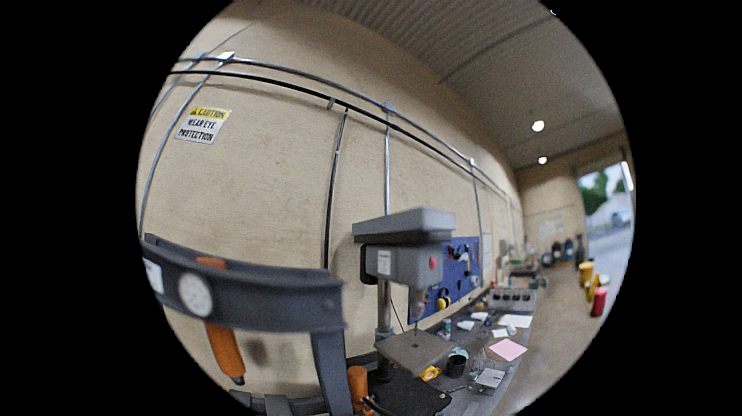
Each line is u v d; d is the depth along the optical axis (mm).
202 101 359
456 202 1556
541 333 944
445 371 463
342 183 855
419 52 2189
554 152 4318
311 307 291
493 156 3569
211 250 372
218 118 449
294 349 447
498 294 1172
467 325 903
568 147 3632
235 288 198
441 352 332
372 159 1022
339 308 329
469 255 1516
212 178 429
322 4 1061
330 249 729
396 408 234
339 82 1011
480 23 1253
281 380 308
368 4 1193
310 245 675
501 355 448
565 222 3849
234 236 464
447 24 1474
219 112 451
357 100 1075
